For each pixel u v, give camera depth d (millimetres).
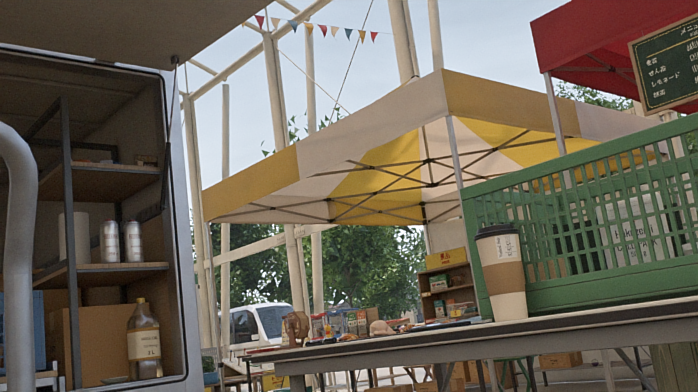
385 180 7477
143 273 2696
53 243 3780
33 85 2764
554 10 3541
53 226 3790
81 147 3015
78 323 2328
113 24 2222
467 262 7240
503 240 1187
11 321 623
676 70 3073
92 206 3348
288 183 5294
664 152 5963
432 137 7033
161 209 2600
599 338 998
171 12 2172
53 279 2531
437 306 7667
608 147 1121
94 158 3349
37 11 2085
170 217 2602
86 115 3158
